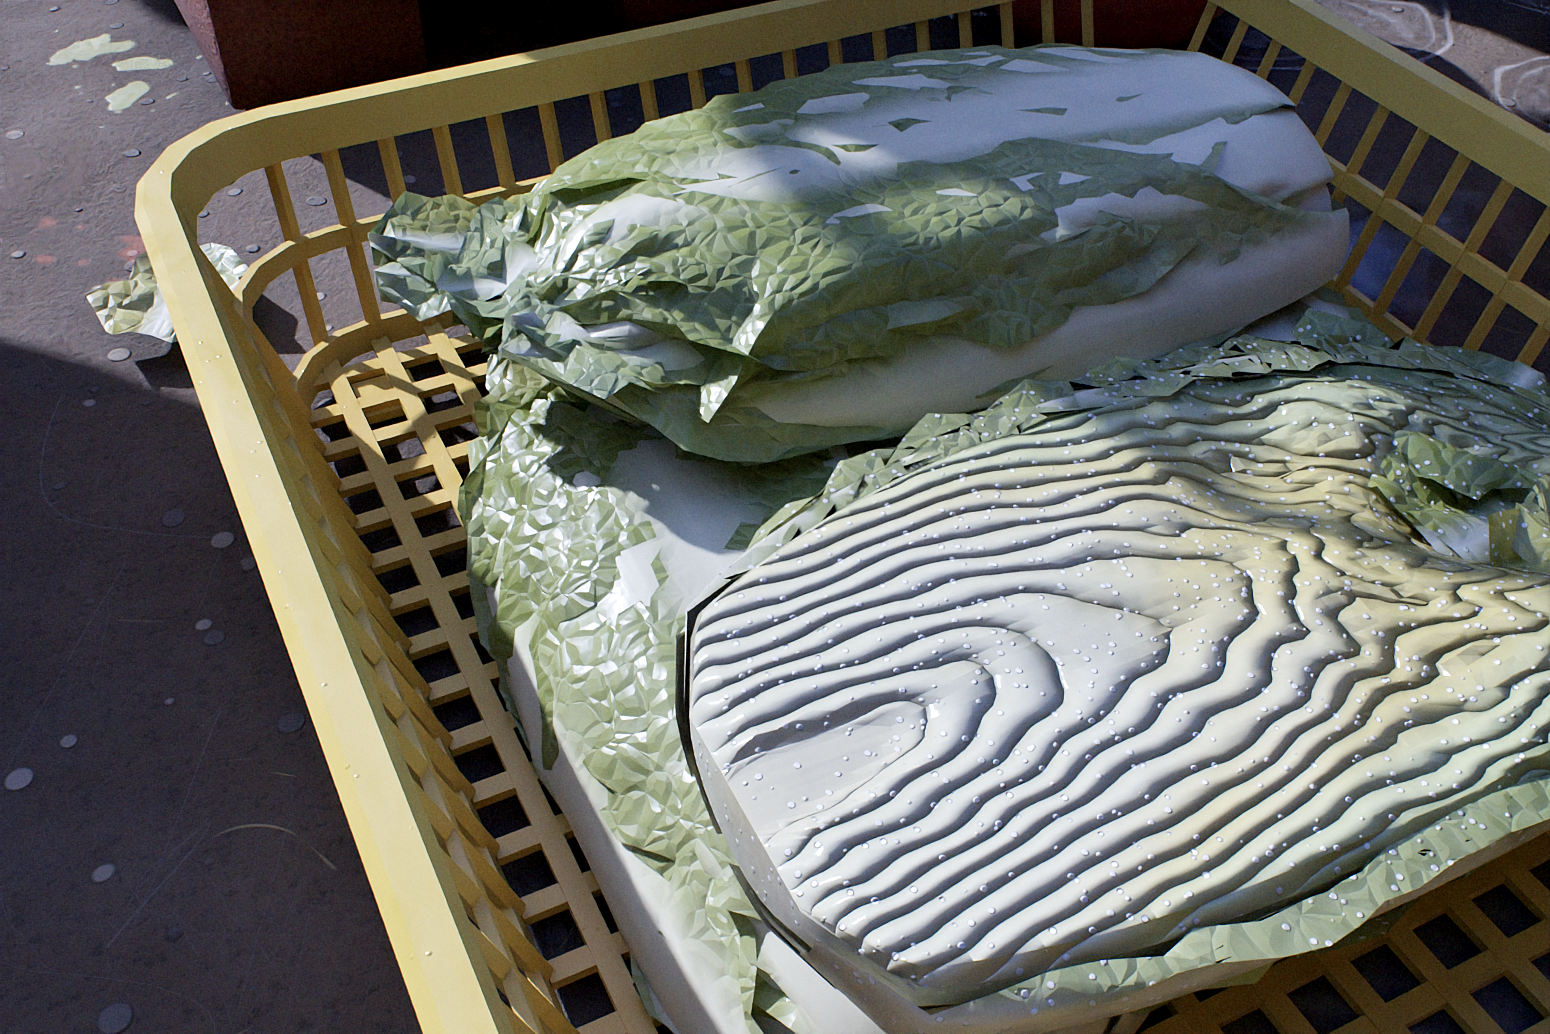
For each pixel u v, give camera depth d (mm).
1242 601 328
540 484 415
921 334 417
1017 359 426
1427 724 310
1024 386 385
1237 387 395
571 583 386
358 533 467
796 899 270
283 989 364
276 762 412
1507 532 356
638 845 346
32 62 720
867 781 287
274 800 401
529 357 403
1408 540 360
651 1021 345
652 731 354
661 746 352
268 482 362
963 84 480
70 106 684
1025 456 363
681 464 414
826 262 407
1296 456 381
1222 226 451
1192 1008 349
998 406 378
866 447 428
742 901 324
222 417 380
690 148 446
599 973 356
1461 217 617
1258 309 461
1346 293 554
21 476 502
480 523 425
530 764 400
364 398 513
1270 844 282
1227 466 381
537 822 385
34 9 764
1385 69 531
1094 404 381
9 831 399
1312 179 470
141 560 475
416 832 288
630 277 406
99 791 409
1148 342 444
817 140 451
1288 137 473
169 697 432
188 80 709
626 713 359
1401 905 307
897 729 298
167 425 521
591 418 426
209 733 422
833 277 405
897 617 319
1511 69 712
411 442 508
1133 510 350
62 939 373
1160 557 338
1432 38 745
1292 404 391
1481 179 645
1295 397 392
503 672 411
